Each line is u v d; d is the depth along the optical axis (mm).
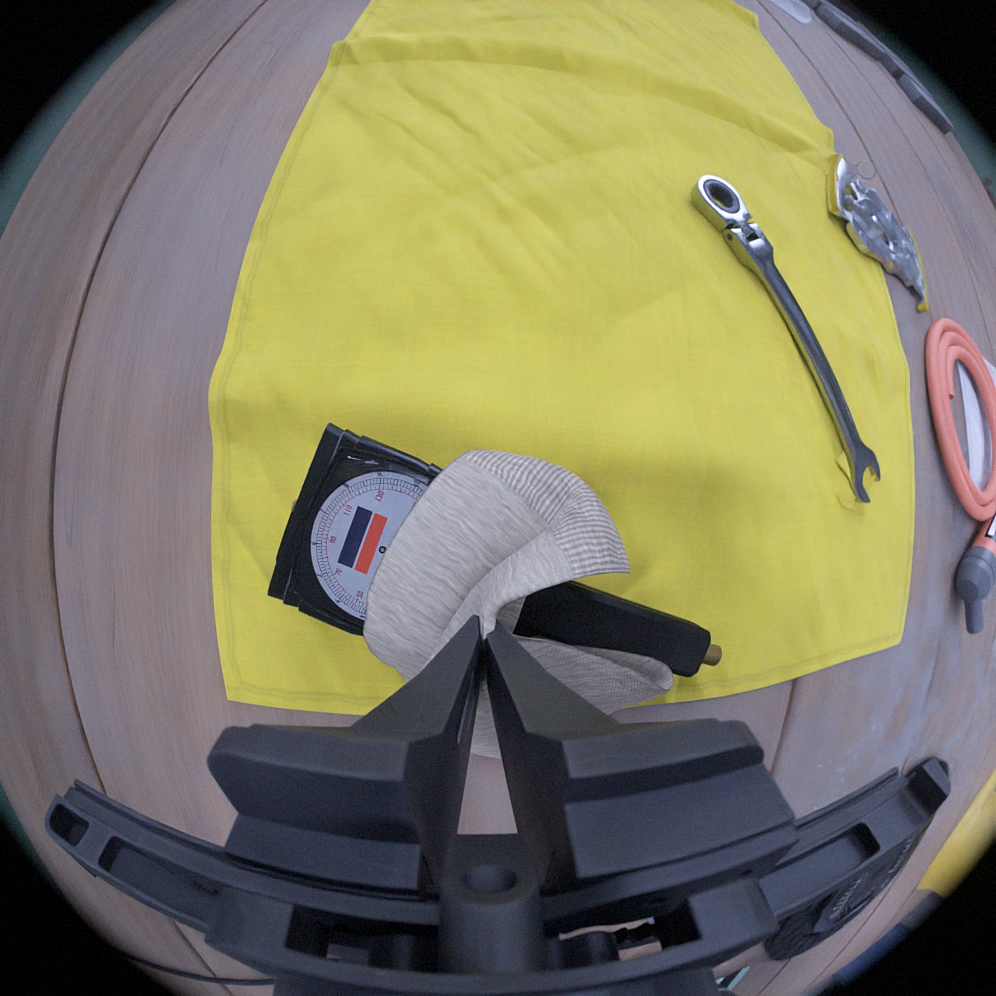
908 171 239
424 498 127
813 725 186
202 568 151
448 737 68
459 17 172
